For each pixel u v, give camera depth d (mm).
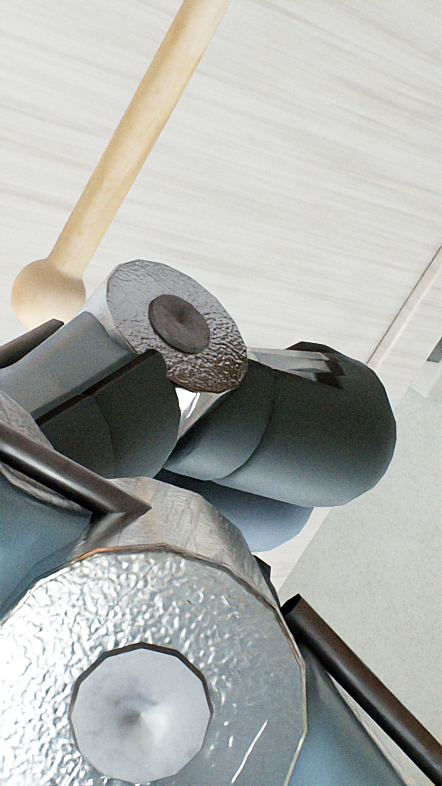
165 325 145
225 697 88
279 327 1177
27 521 90
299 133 1059
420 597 2569
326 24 1013
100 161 259
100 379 136
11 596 88
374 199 1160
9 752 87
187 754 88
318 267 1165
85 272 1001
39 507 92
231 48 968
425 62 1104
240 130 1018
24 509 91
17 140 898
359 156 1118
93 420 132
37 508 92
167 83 253
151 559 87
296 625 97
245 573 89
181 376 143
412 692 2563
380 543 2621
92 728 87
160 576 87
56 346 139
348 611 2646
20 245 949
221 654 88
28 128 899
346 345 1253
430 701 2543
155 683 87
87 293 1014
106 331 143
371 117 1100
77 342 140
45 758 88
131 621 87
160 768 88
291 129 1051
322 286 1182
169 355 144
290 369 157
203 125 992
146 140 256
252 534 174
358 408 158
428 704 2545
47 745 87
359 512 2649
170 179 1002
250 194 1063
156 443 140
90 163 947
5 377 133
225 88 986
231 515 171
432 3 1071
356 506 2654
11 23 847
